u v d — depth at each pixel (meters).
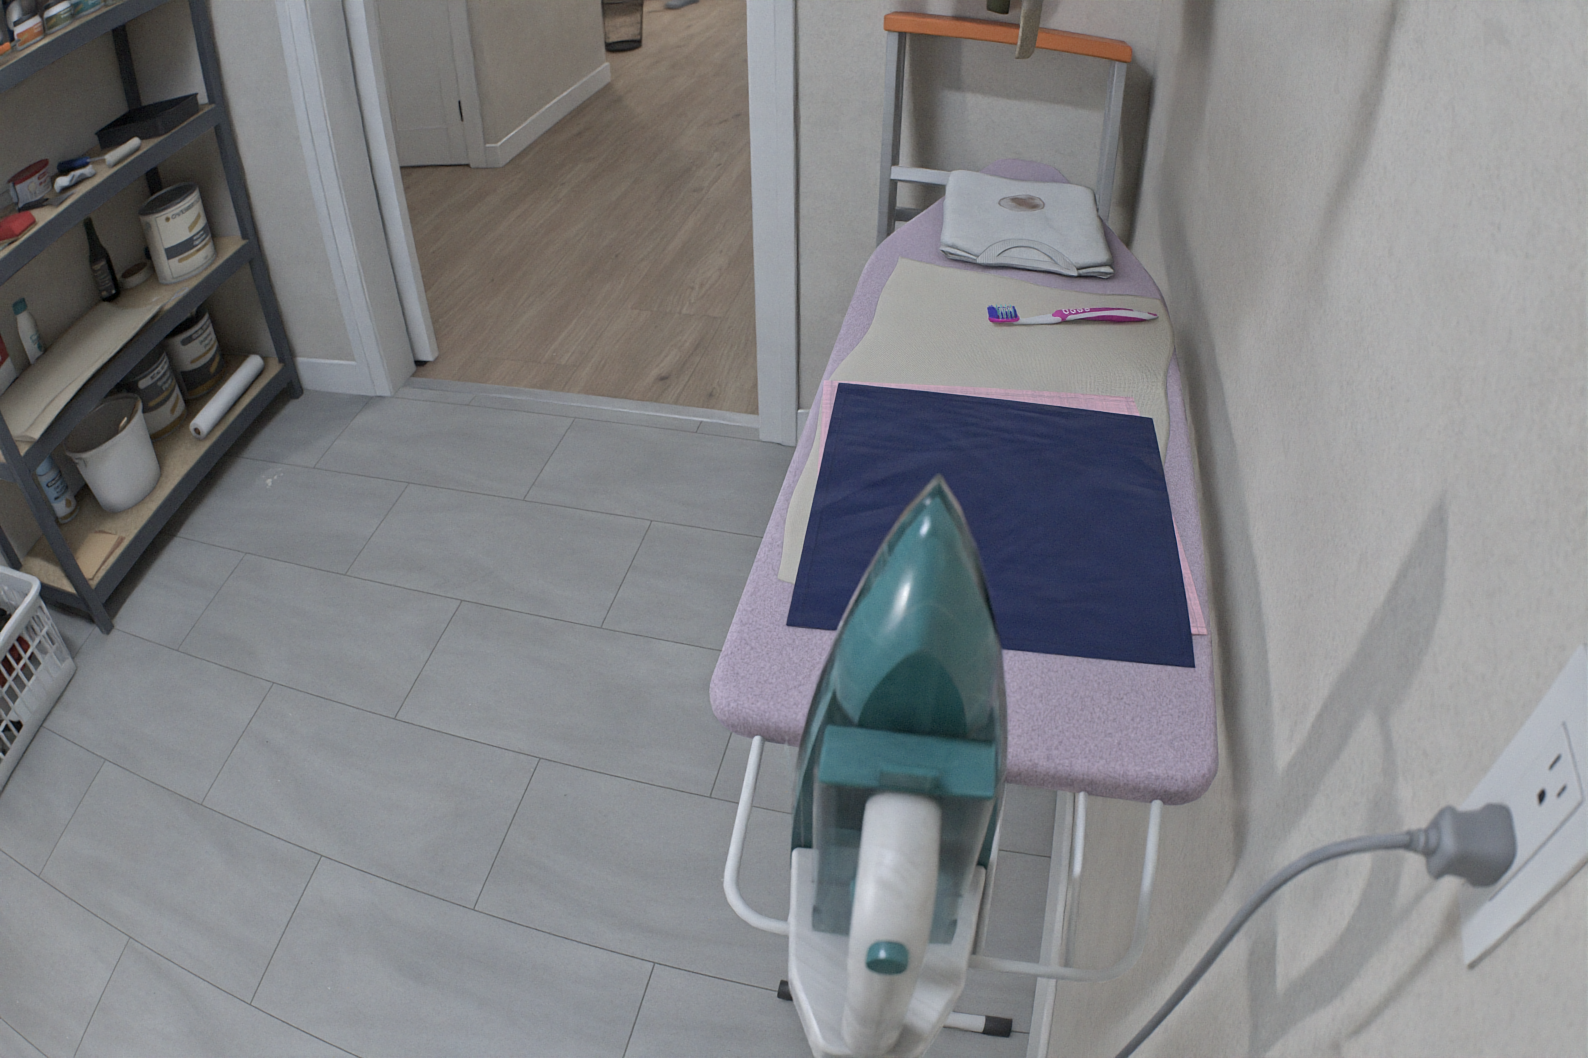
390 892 1.429
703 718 1.694
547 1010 1.301
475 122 3.428
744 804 0.587
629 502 2.099
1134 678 0.628
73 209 1.482
